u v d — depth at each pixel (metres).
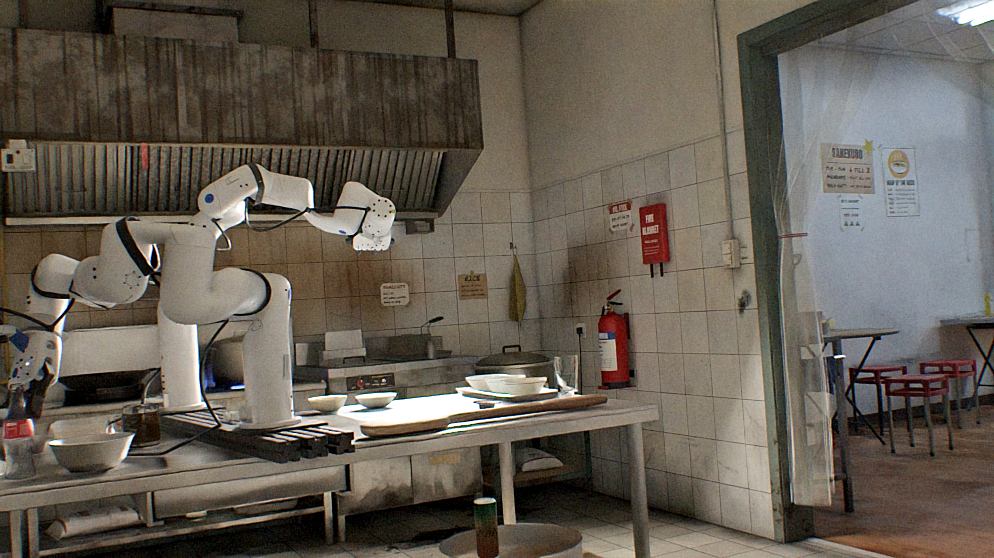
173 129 3.986
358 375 4.489
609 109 4.884
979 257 7.652
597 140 5.001
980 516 4.052
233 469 1.742
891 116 7.255
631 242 4.760
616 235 4.880
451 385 4.705
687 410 4.409
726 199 4.058
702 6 4.177
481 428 1.986
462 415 2.050
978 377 7.554
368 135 4.398
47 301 1.778
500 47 5.661
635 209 4.715
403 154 4.970
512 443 5.535
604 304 5.013
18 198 4.244
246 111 4.137
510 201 5.628
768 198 3.913
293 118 4.234
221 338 4.721
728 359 4.129
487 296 5.511
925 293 7.314
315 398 2.573
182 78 4.014
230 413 1.841
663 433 4.587
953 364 6.460
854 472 5.211
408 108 4.502
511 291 5.565
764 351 3.902
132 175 4.426
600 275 5.035
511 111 5.670
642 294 4.694
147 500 1.973
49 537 4.038
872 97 7.168
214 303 1.591
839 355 4.293
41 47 3.763
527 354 5.101
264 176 2.359
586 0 5.034
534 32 5.563
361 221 2.369
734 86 4.013
